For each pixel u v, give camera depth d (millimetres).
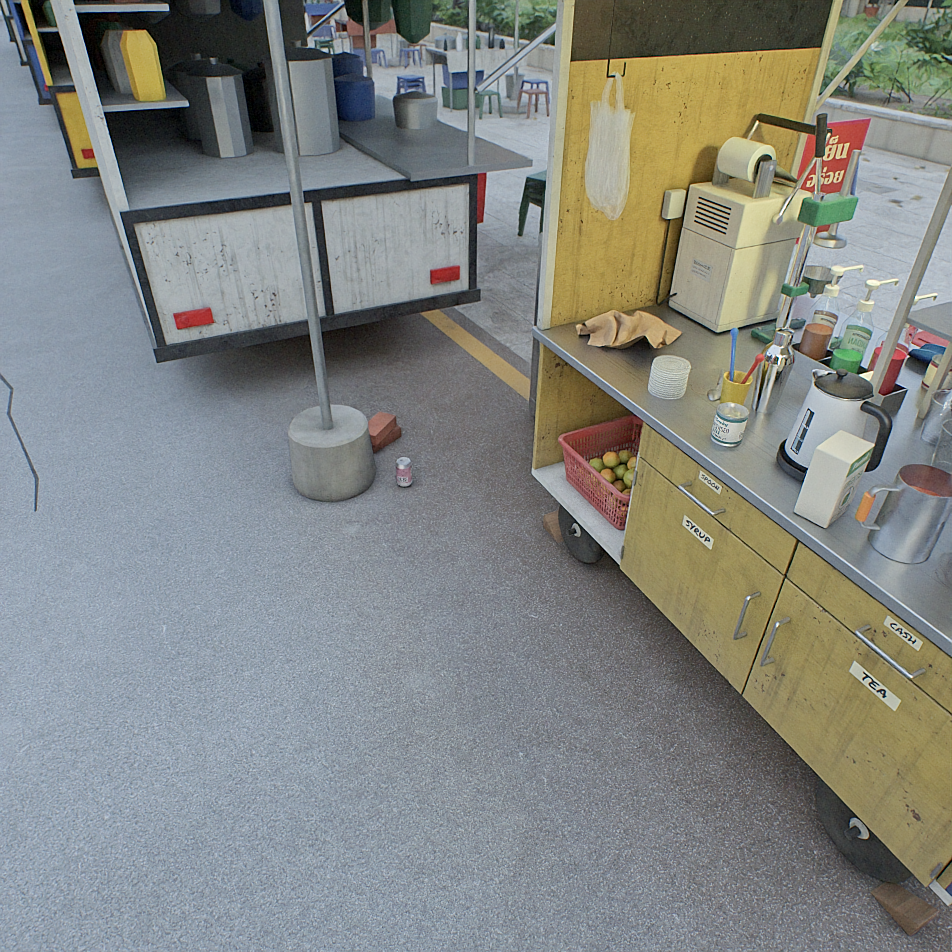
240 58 5044
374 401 3554
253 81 3966
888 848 1641
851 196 1967
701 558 1840
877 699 1449
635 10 1858
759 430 1806
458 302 3768
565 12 1769
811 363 2001
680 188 2232
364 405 3522
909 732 1399
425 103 4013
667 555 1971
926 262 1492
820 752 1637
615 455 2448
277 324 3399
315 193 3143
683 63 2004
